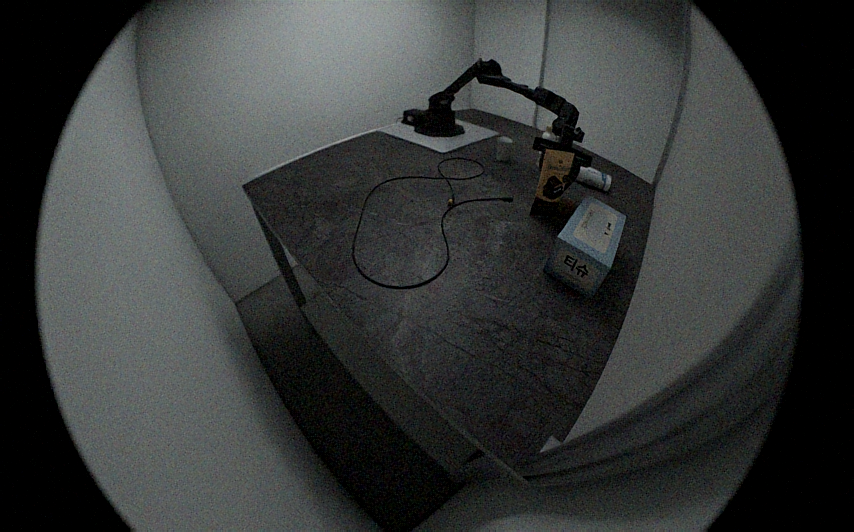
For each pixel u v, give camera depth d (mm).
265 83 969
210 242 1215
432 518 729
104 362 144
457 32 1477
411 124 1067
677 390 91
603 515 119
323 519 457
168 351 356
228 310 1219
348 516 618
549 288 483
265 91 996
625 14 720
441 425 883
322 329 1150
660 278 319
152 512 72
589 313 441
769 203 52
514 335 417
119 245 290
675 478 78
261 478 382
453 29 1439
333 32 1007
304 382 1217
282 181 774
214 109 861
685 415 73
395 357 394
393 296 471
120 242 297
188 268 800
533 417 325
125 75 281
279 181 775
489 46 1565
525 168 830
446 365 385
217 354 660
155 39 366
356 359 1059
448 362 389
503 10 1270
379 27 1141
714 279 135
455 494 867
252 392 776
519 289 482
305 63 1039
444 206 657
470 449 818
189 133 831
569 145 530
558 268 482
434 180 747
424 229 595
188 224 1062
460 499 698
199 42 576
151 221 532
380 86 1428
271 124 1131
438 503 854
